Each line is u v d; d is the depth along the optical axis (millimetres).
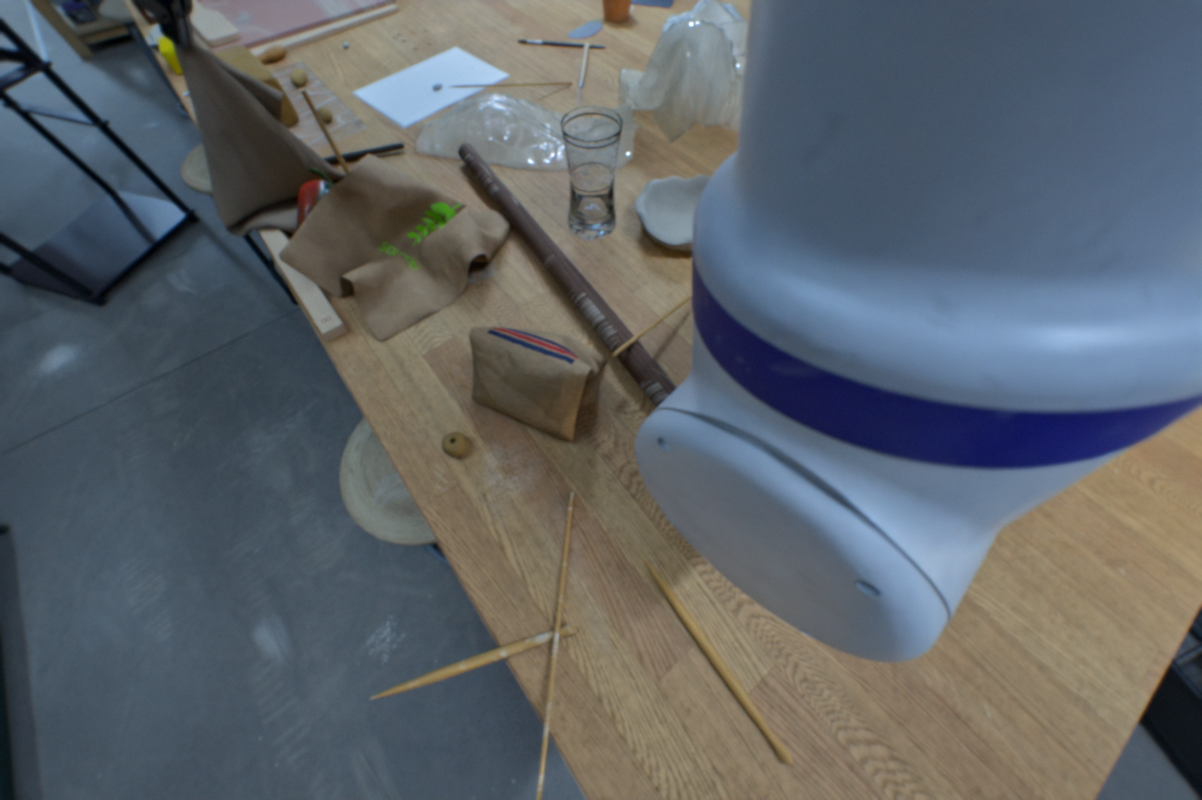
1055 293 85
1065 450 104
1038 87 65
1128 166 67
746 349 132
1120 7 56
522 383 406
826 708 335
